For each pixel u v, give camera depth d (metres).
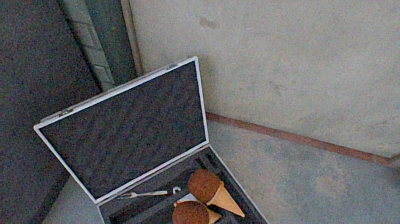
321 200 0.669
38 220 0.660
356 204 0.658
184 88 0.589
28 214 0.599
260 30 0.516
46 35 0.500
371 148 0.708
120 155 0.608
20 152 0.519
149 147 0.640
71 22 0.591
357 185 0.687
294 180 0.705
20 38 0.444
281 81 0.615
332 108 0.631
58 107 0.598
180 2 0.527
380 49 0.461
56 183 0.694
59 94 0.589
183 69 0.557
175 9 0.546
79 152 0.546
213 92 0.748
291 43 0.516
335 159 0.734
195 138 0.715
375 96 0.554
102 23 0.535
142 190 0.660
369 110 0.594
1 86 0.433
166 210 0.670
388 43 0.447
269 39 0.527
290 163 0.736
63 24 0.538
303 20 0.467
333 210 0.653
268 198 0.681
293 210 0.659
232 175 0.667
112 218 0.661
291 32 0.495
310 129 0.733
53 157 0.633
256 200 0.680
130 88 0.518
